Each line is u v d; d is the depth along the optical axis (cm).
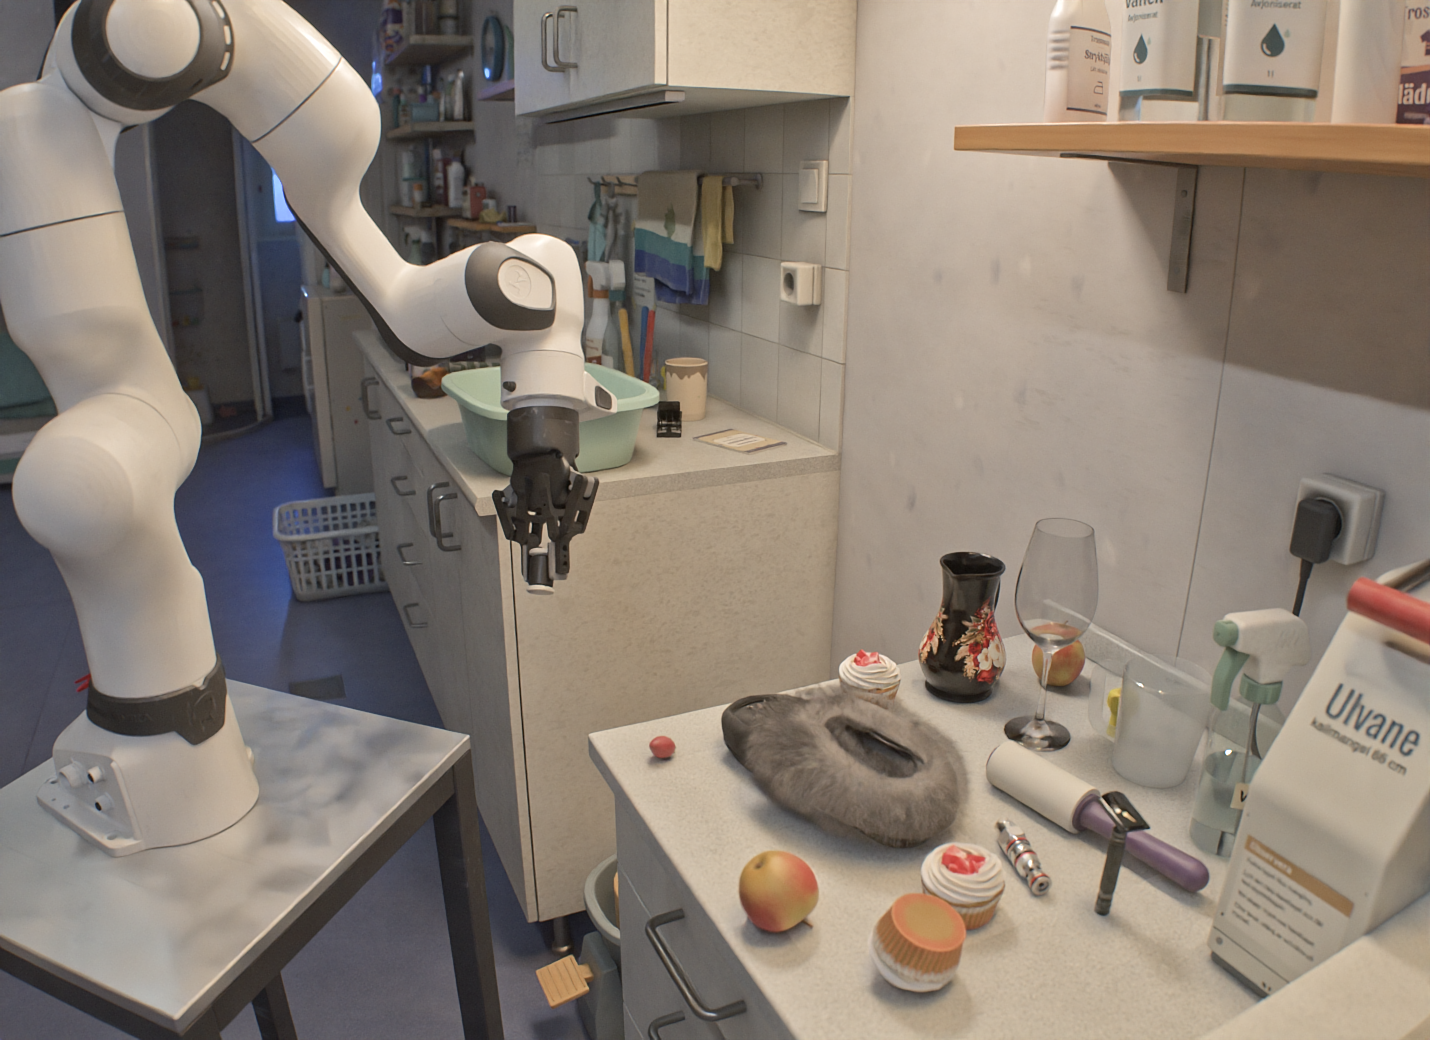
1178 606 106.4
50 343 70.1
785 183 171.6
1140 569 111.1
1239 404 96.0
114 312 71.7
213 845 82.4
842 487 169.0
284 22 76.6
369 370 289.1
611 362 204.4
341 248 94.1
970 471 137.5
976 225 129.5
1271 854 63.4
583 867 170.1
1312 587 90.4
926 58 133.4
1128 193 105.3
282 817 87.0
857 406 161.7
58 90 67.2
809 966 71.0
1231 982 67.2
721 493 160.4
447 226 456.1
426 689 273.2
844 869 81.8
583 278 278.5
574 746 162.3
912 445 149.3
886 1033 64.6
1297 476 90.8
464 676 193.0
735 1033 82.1
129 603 75.8
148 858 79.9
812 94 149.1
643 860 99.3
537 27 184.9
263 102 77.5
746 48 141.0
